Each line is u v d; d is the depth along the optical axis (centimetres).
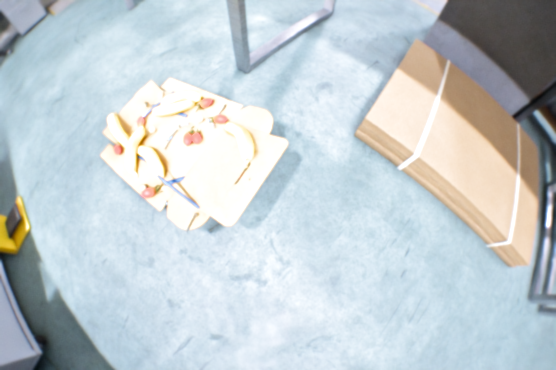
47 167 63.4
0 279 34.6
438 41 78.8
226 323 48.9
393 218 58.8
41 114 73.7
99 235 55.5
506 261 50.2
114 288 50.3
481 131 59.1
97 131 68.7
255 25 89.3
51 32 109.4
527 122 77.6
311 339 47.5
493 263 52.2
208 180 55.6
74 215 57.3
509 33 47.1
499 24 48.3
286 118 70.0
